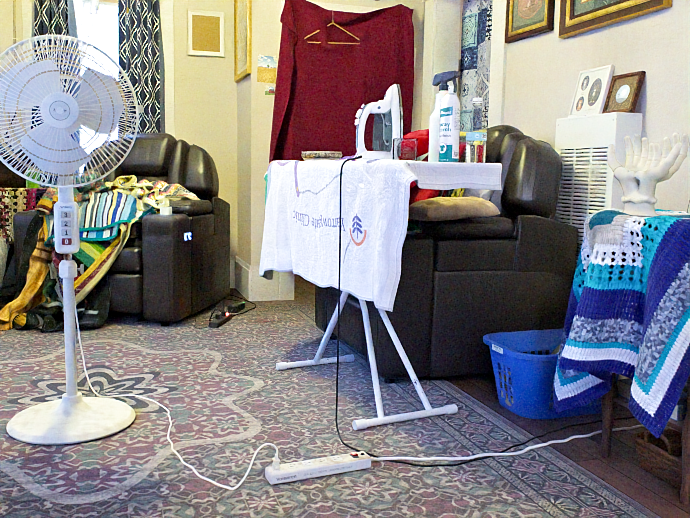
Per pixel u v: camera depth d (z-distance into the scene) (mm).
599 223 1936
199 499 1806
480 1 4530
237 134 4998
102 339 3483
